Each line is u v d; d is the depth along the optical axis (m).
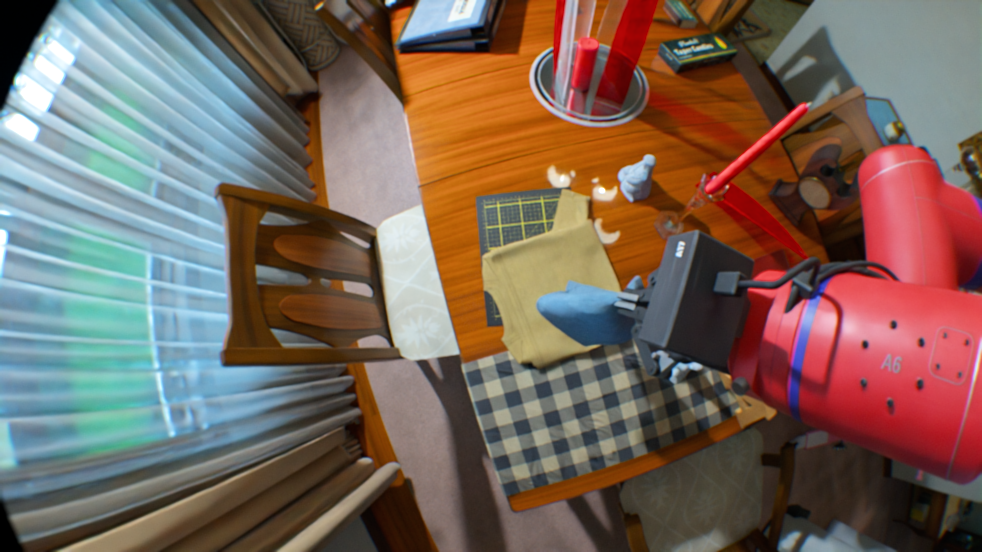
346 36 0.643
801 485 1.409
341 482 0.988
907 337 0.097
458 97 0.816
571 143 0.802
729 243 0.779
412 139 0.804
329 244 0.806
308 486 0.841
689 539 0.938
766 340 0.177
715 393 0.744
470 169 0.794
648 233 0.780
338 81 1.629
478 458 1.438
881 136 0.822
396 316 1.020
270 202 0.605
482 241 0.774
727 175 0.491
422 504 1.413
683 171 0.797
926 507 1.047
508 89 0.818
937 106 0.580
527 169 0.794
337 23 0.590
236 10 0.722
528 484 0.724
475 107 0.812
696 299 0.171
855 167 1.009
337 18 0.576
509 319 0.756
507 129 0.805
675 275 0.179
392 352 0.963
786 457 0.830
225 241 0.500
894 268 0.172
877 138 0.534
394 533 1.406
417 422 1.452
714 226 0.783
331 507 0.893
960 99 0.416
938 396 0.075
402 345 1.014
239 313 0.498
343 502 0.900
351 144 1.581
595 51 0.656
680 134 0.808
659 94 0.821
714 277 0.172
